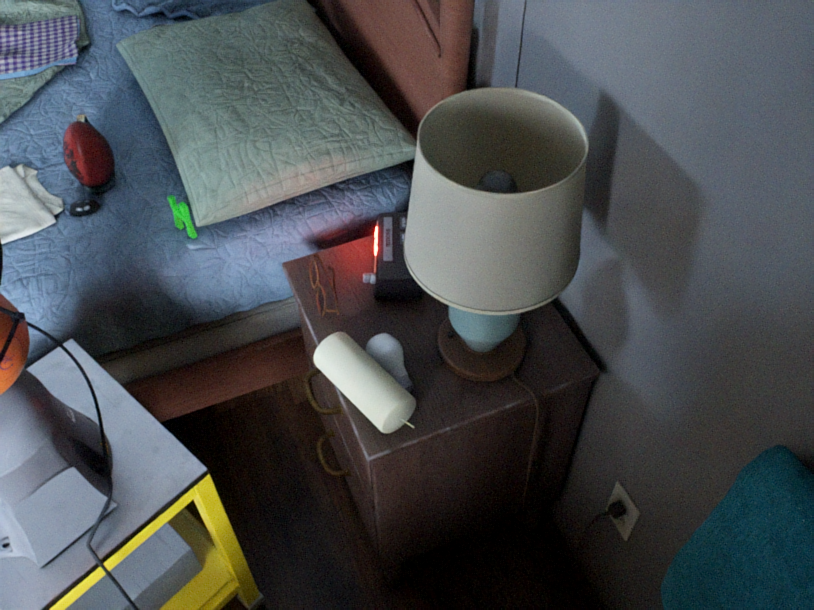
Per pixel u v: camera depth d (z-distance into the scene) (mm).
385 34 1641
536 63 1216
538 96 1051
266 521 1789
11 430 1011
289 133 1500
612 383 1308
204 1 2005
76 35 1940
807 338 849
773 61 775
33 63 1862
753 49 795
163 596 1433
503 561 1722
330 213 1554
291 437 1927
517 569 1711
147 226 1527
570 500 1650
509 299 1045
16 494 1006
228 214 1460
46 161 1657
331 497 1824
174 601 1458
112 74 1856
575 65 1114
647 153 1018
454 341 1306
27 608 1063
